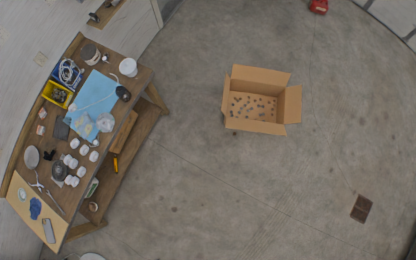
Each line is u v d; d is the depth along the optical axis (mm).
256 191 2078
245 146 2153
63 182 1200
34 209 1141
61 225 1156
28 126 1243
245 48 2334
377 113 2213
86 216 1796
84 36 1380
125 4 1616
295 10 2441
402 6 1930
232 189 2083
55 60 1259
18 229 1442
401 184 2057
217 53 2322
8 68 901
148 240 1992
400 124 2190
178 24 2391
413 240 1753
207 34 2365
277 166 2118
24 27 875
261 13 2422
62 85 1320
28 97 1165
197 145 2155
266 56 2318
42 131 1242
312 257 1945
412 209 1990
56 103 1294
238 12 2422
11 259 1369
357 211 2021
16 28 823
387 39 2411
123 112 1284
